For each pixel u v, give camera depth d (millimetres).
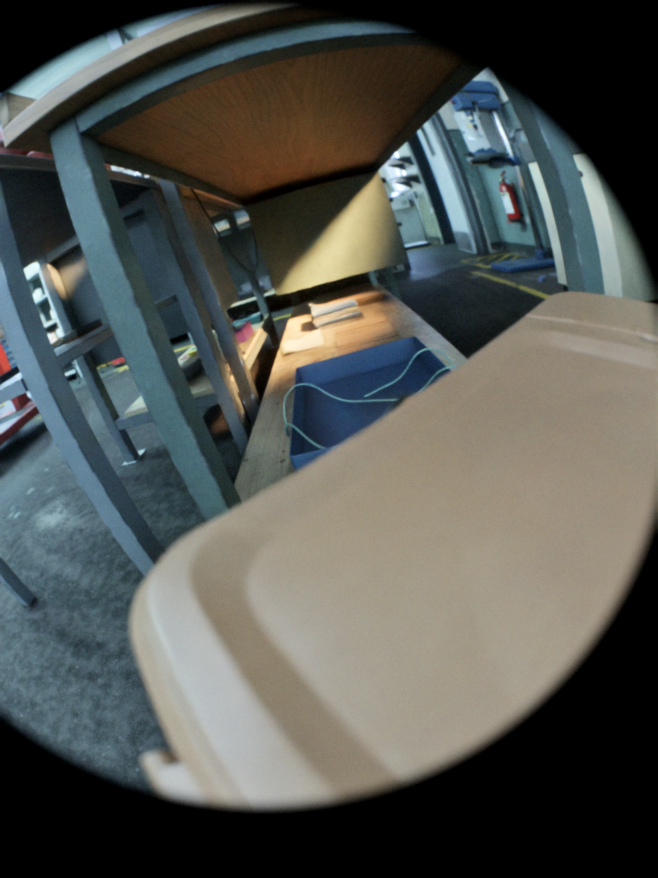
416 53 297
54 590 787
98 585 777
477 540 94
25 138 282
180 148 592
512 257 2805
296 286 1580
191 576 115
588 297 208
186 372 1383
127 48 216
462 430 147
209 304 1002
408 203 5638
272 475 635
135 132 435
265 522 136
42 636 628
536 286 1767
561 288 1598
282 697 68
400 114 632
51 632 639
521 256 2758
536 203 2094
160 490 1124
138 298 397
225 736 57
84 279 1140
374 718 57
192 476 483
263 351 2221
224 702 67
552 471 98
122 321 403
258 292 2103
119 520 495
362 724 57
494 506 101
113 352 1247
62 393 437
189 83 284
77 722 399
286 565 116
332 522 128
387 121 688
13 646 595
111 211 365
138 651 98
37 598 764
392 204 5702
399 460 146
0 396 434
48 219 677
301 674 76
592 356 149
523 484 102
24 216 570
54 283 1109
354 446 156
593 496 78
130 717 417
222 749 54
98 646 589
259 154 817
